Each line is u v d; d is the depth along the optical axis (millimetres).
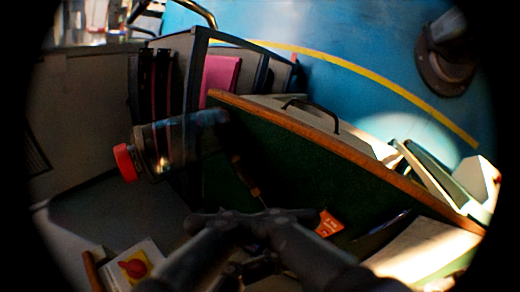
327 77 850
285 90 840
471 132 295
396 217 143
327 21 687
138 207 520
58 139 241
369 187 172
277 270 71
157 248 209
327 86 872
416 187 130
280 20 849
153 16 1699
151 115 365
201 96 751
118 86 455
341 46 715
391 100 647
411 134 612
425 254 108
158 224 499
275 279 394
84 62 254
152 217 514
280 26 871
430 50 342
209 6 1104
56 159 240
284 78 825
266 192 289
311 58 859
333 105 893
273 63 826
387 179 153
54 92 181
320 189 221
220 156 333
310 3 680
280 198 274
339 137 254
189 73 294
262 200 288
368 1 467
